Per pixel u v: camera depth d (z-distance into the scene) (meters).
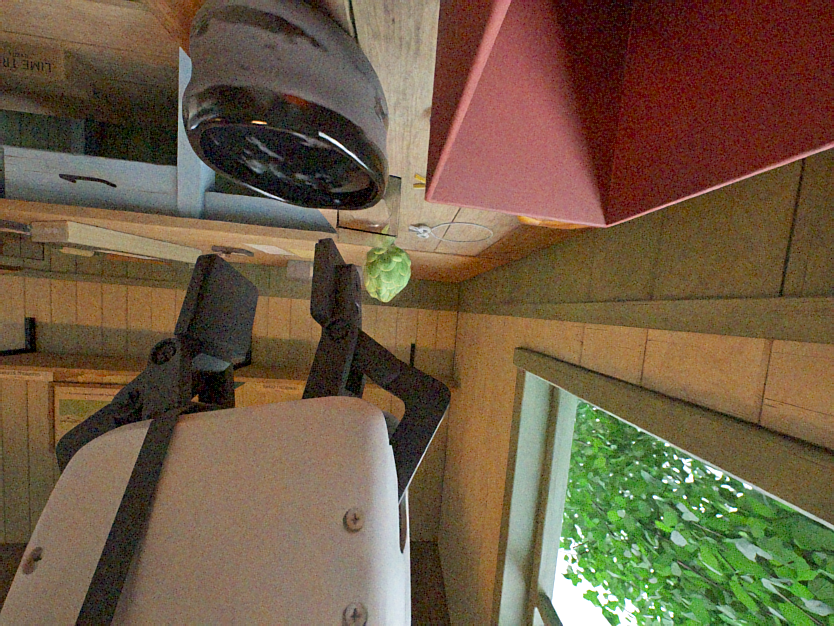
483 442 0.930
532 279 0.665
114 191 0.706
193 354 0.101
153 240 0.881
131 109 1.129
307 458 0.070
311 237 0.728
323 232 0.730
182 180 0.706
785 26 0.075
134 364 1.242
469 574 0.973
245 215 0.744
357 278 0.122
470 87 0.058
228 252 0.920
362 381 0.110
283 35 0.121
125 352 1.352
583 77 0.126
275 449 0.072
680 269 0.310
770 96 0.077
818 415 0.202
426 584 1.331
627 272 0.384
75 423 1.346
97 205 0.705
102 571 0.059
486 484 0.872
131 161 0.726
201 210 0.723
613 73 0.128
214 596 0.057
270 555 0.061
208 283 0.106
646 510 1.302
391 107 0.213
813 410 0.204
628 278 0.382
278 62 0.121
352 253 0.855
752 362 0.242
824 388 0.200
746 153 0.082
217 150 0.171
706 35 0.095
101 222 0.704
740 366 0.250
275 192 0.213
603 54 0.126
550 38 0.122
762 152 0.078
